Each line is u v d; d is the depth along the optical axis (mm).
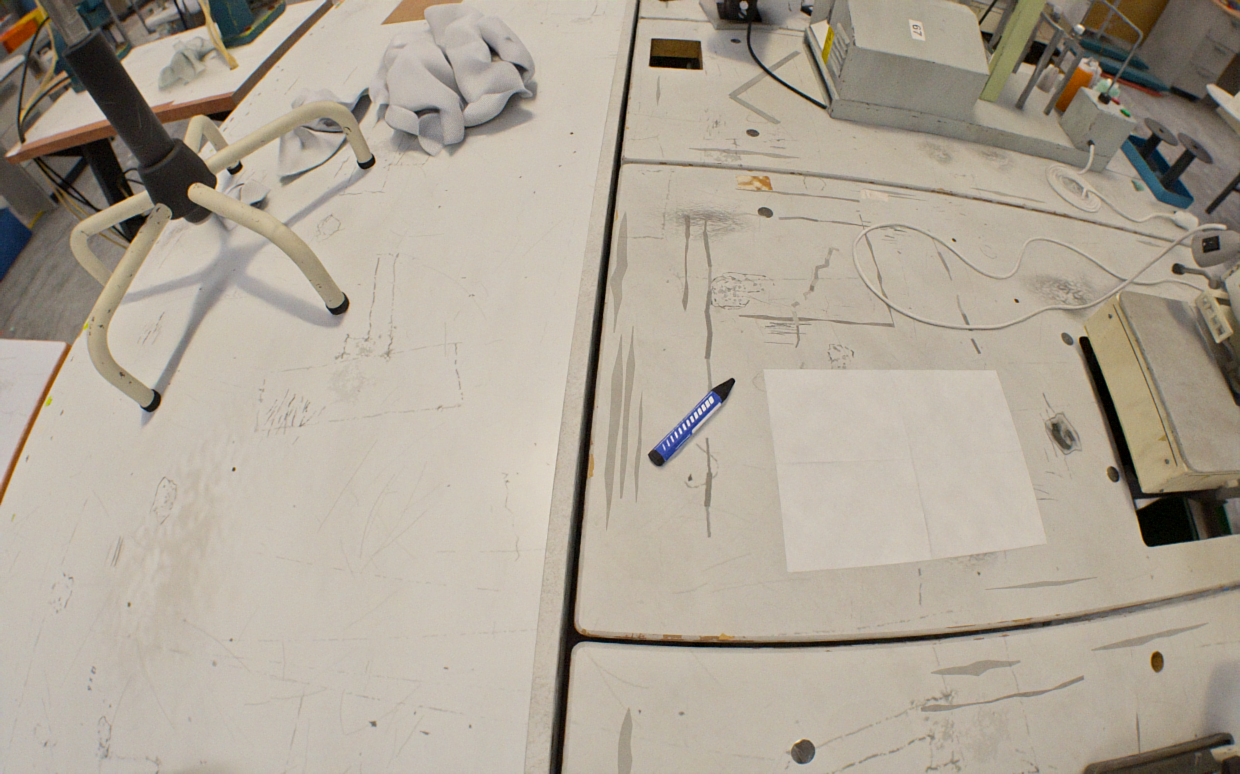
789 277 606
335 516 469
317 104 605
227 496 473
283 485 483
